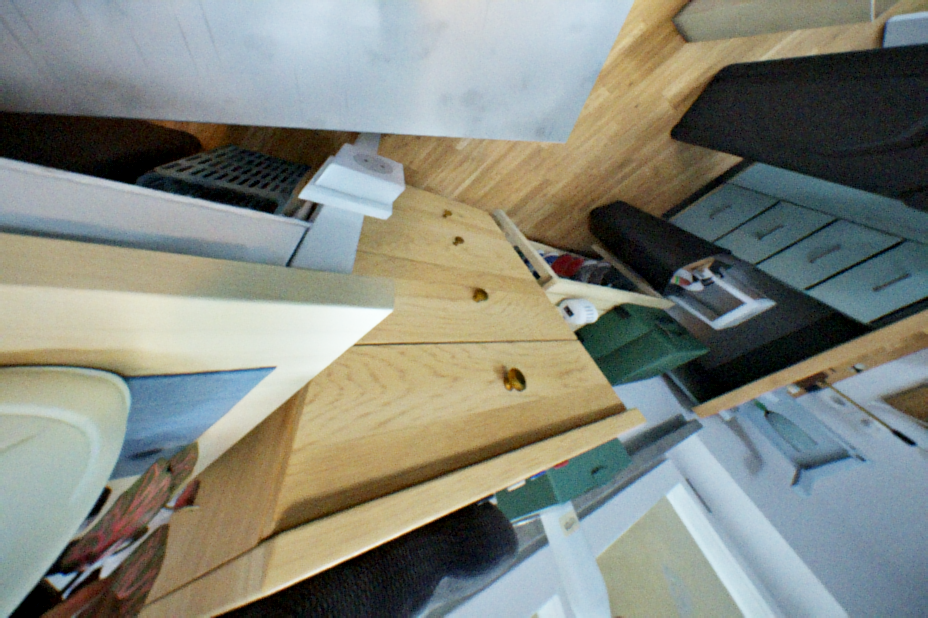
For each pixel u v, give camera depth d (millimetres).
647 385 1086
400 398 270
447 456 246
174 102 167
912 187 568
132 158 486
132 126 563
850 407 1057
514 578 489
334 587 184
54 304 82
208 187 704
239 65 164
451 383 314
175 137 604
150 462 174
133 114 165
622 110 999
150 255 102
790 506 872
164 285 95
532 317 533
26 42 135
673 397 1105
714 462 891
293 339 131
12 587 67
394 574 204
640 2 760
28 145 396
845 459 878
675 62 926
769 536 754
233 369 133
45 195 123
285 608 169
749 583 701
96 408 91
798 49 1048
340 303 126
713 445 954
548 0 189
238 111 180
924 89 577
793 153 755
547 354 452
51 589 132
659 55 890
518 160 1015
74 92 152
